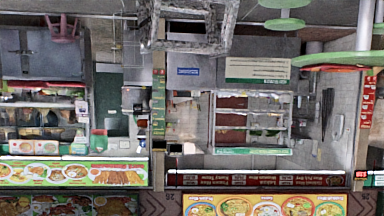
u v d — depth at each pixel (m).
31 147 5.483
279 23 2.814
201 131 8.879
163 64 4.973
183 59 5.197
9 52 5.130
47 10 4.612
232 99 8.906
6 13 4.810
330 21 4.847
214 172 5.498
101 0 4.086
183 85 5.268
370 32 2.467
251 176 5.563
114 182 5.384
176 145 5.487
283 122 7.972
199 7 2.154
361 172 5.503
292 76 5.390
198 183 5.506
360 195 5.689
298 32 5.642
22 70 5.196
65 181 5.313
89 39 5.665
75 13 4.738
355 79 5.527
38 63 5.193
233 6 1.894
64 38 4.841
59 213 5.132
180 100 5.927
